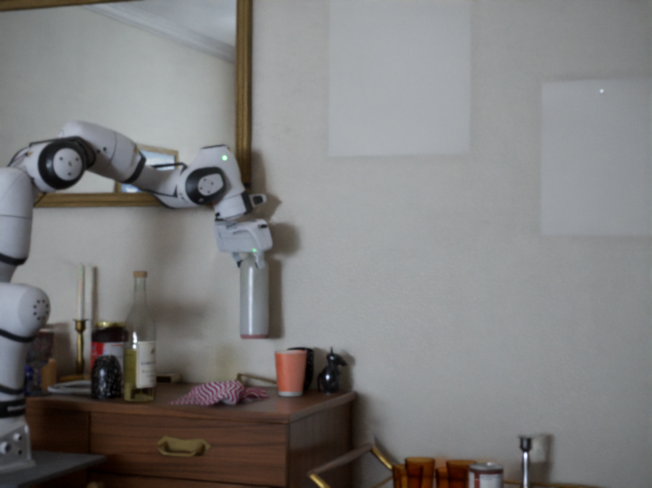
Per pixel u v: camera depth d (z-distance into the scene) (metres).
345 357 2.879
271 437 2.463
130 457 2.584
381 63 2.854
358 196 2.871
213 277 3.010
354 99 2.878
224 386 2.618
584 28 2.680
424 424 2.806
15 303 2.342
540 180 2.712
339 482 2.773
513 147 2.736
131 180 2.672
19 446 2.395
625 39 2.647
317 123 2.912
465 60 2.779
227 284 2.996
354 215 2.875
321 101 2.909
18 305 2.339
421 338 2.810
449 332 2.786
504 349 2.738
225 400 2.582
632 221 2.637
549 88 2.707
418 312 2.814
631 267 2.637
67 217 3.169
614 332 2.649
